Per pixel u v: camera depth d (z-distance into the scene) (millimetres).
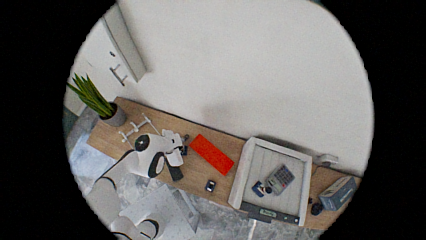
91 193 313
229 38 357
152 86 731
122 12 365
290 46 319
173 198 878
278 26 288
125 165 511
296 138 707
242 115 687
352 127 476
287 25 279
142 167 497
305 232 1330
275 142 838
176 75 578
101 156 1544
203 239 1273
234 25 322
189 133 936
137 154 536
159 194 880
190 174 822
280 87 448
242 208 595
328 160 727
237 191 627
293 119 574
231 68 448
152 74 629
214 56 428
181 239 772
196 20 339
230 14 301
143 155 489
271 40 324
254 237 1307
